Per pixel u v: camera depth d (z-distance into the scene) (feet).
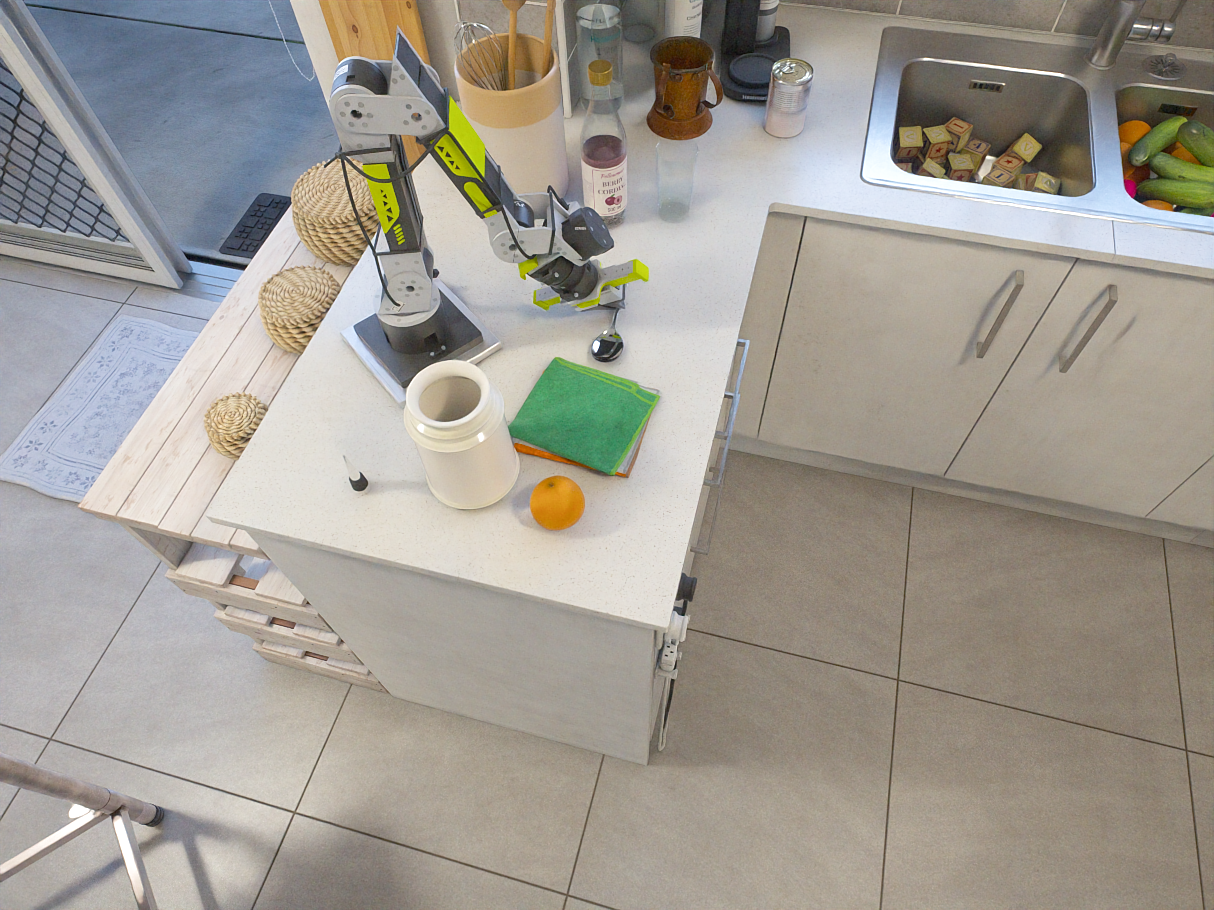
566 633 3.761
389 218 3.248
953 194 4.523
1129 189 5.074
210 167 9.385
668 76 4.517
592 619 3.514
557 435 3.643
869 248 4.719
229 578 4.798
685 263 4.300
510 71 4.228
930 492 6.822
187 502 4.093
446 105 2.965
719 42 5.405
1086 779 5.575
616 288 3.828
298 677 6.099
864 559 6.505
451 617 4.017
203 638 6.286
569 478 3.394
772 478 6.935
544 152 4.229
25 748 5.869
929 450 6.128
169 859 5.449
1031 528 6.617
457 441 3.103
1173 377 4.929
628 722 4.820
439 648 4.552
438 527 3.479
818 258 4.878
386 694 6.012
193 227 8.838
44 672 6.172
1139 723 5.767
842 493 6.838
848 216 4.495
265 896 5.314
